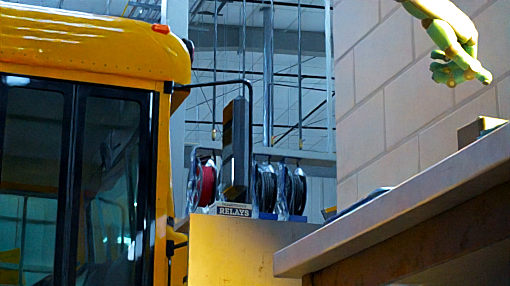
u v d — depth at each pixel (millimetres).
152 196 5254
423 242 1307
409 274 1345
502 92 2395
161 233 5204
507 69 2386
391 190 1317
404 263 1350
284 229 3306
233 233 3252
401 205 1283
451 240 1237
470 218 1201
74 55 5396
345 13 3404
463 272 1661
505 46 2406
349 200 3183
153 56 5528
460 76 1328
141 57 5504
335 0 3505
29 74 5288
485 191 1178
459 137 1240
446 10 1302
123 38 5531
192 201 9604
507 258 1555
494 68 2445
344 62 3363
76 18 5561
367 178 3076
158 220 5223
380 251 1426
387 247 1406
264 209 9653
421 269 1311
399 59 2965
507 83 2378
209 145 9657
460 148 1235
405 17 2959
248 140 5167
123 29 5582
